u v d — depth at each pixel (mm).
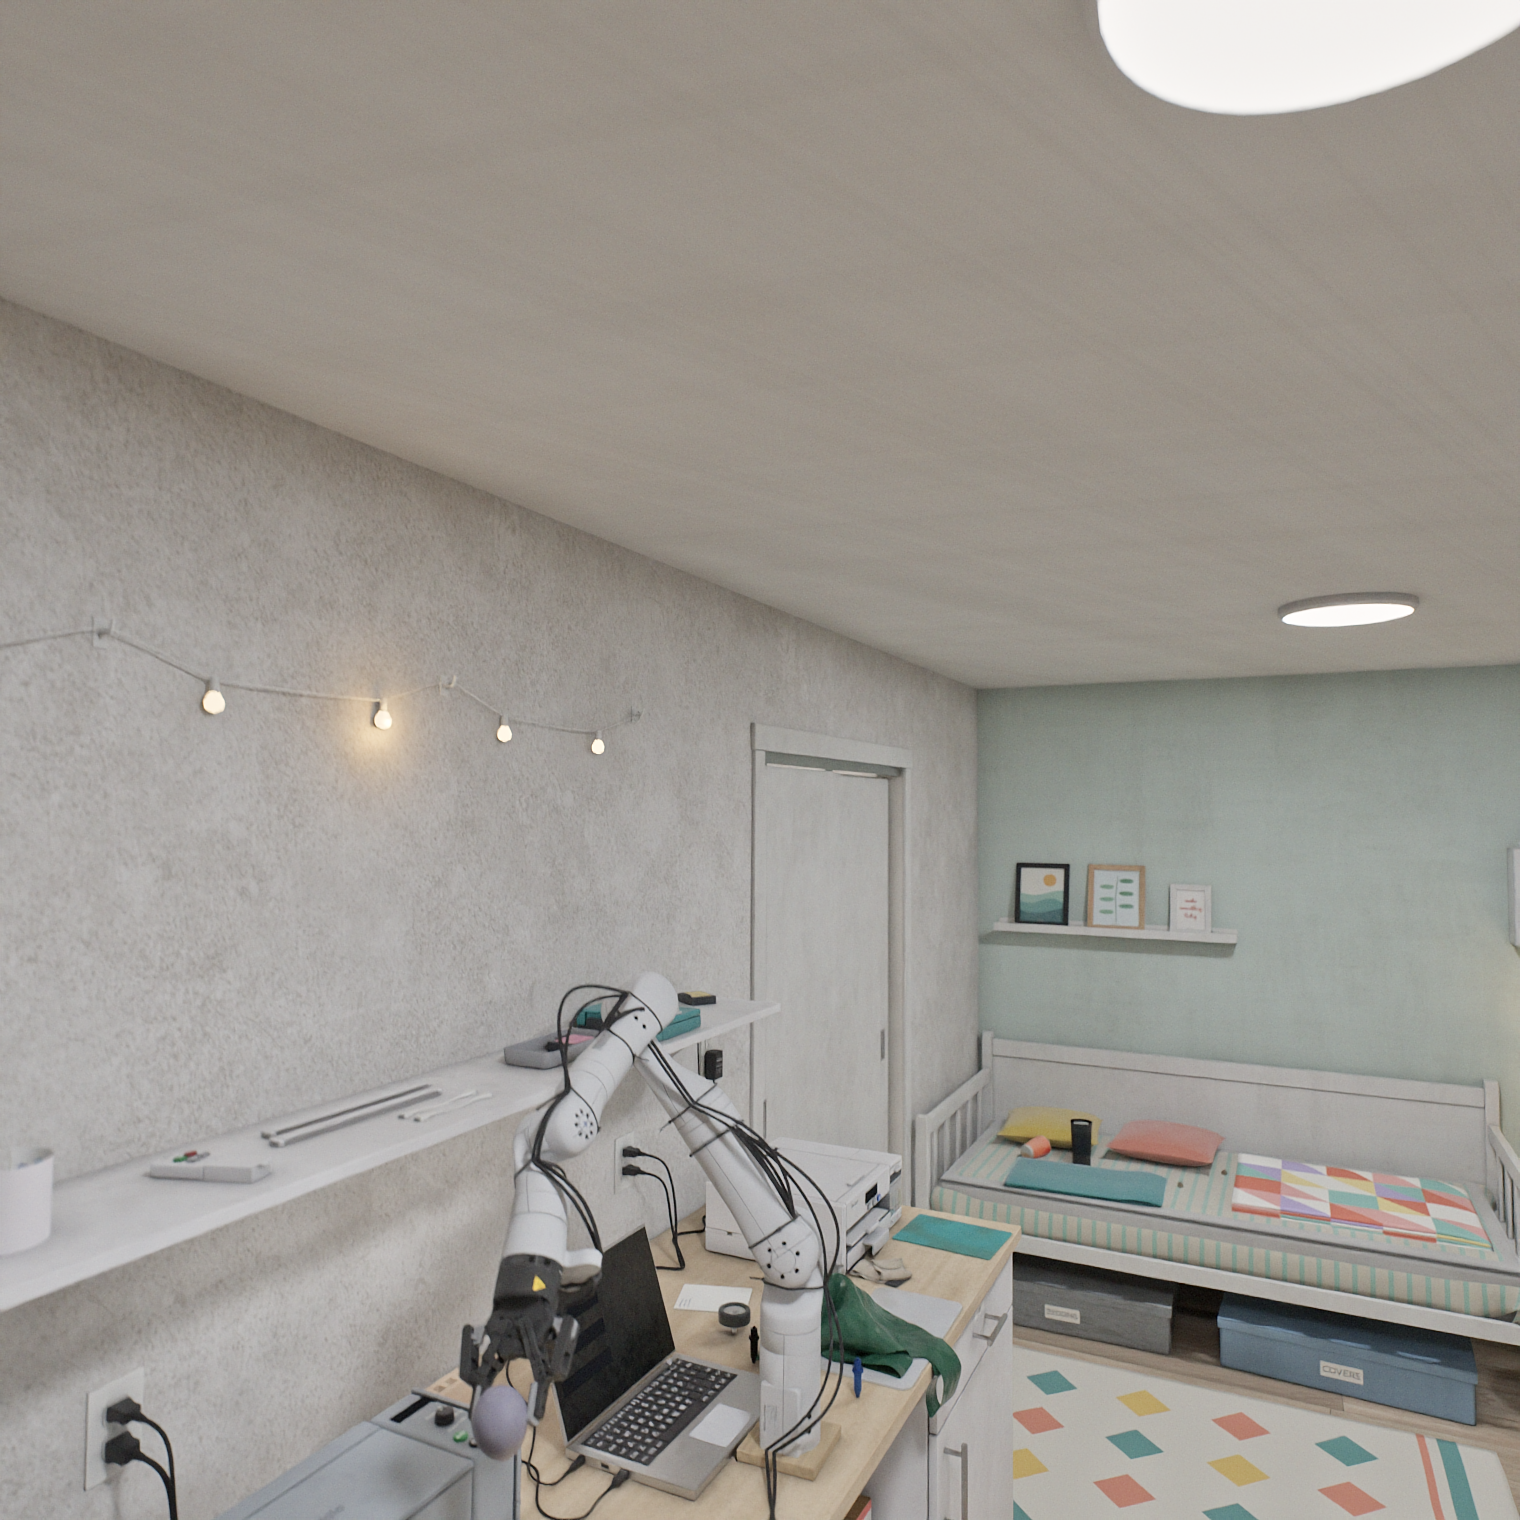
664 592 2516
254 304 1236
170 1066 1392
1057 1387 3473
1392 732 4277
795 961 3199
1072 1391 3450
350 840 1665
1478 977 4116
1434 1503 2898
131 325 1292
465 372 1425
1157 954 4635
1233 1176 4066
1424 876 4208
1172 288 1185
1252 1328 3574
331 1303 1619
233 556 1487
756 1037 2888
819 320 1268
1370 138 920
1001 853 4954
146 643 1371
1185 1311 4021
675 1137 2525
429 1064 1810
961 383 1452
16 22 794
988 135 920
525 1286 1224
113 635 1333
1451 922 4162
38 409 1256
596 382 1456
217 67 841
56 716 1270
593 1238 1296
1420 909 4210
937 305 1229
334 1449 1367
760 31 799
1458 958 4147
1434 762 4209
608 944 2289
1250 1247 3554
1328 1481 2991
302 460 1593
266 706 1531
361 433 1659
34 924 1244
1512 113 886
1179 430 1624
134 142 936
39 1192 1083
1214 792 4560
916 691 4211
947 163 960
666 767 2513
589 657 2242
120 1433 1320
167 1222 1141
